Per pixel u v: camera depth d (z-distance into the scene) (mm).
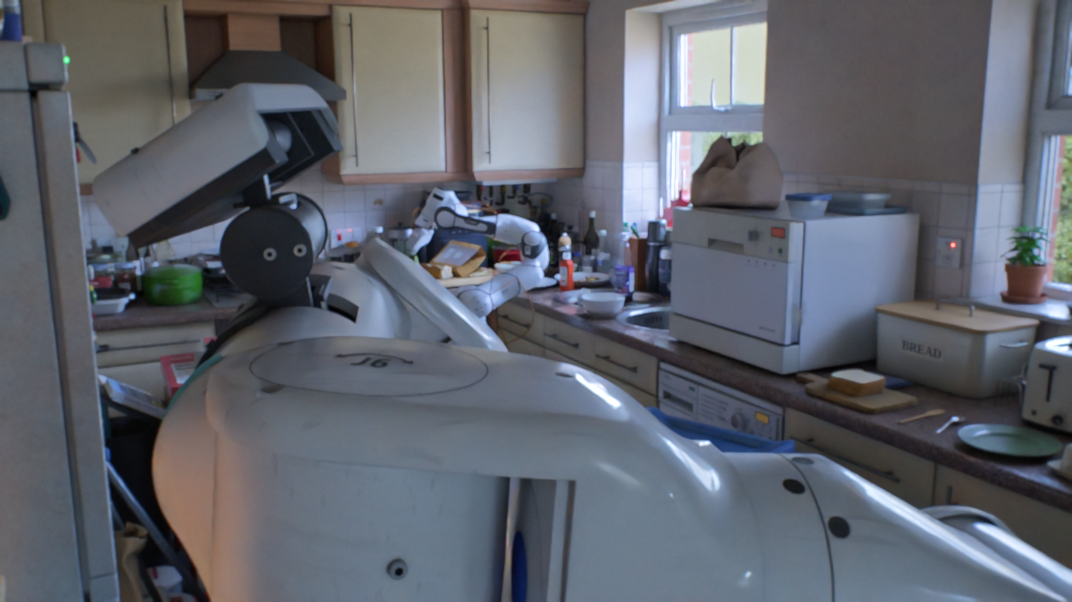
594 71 4469
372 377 312
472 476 303
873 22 2966
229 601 307
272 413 285
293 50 4278
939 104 2777
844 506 325
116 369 3630
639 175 4352
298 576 291
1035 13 2676
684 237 3032
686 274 3041
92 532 1762
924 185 2842
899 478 2255
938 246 2806
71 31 3598
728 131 3944
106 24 3647
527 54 4372
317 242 523
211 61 4130
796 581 309
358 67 4111
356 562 289
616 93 4318
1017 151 2739
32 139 1613
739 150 2988
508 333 4163
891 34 2908
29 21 3531
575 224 4752
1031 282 2633
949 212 2772
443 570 301
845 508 325
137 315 3639
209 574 365
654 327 3665
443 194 3926
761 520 316
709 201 2977
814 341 2708
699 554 293
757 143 2919
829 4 3121
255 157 465
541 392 311
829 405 2422
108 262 3942
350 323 511
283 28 4243
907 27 2853
